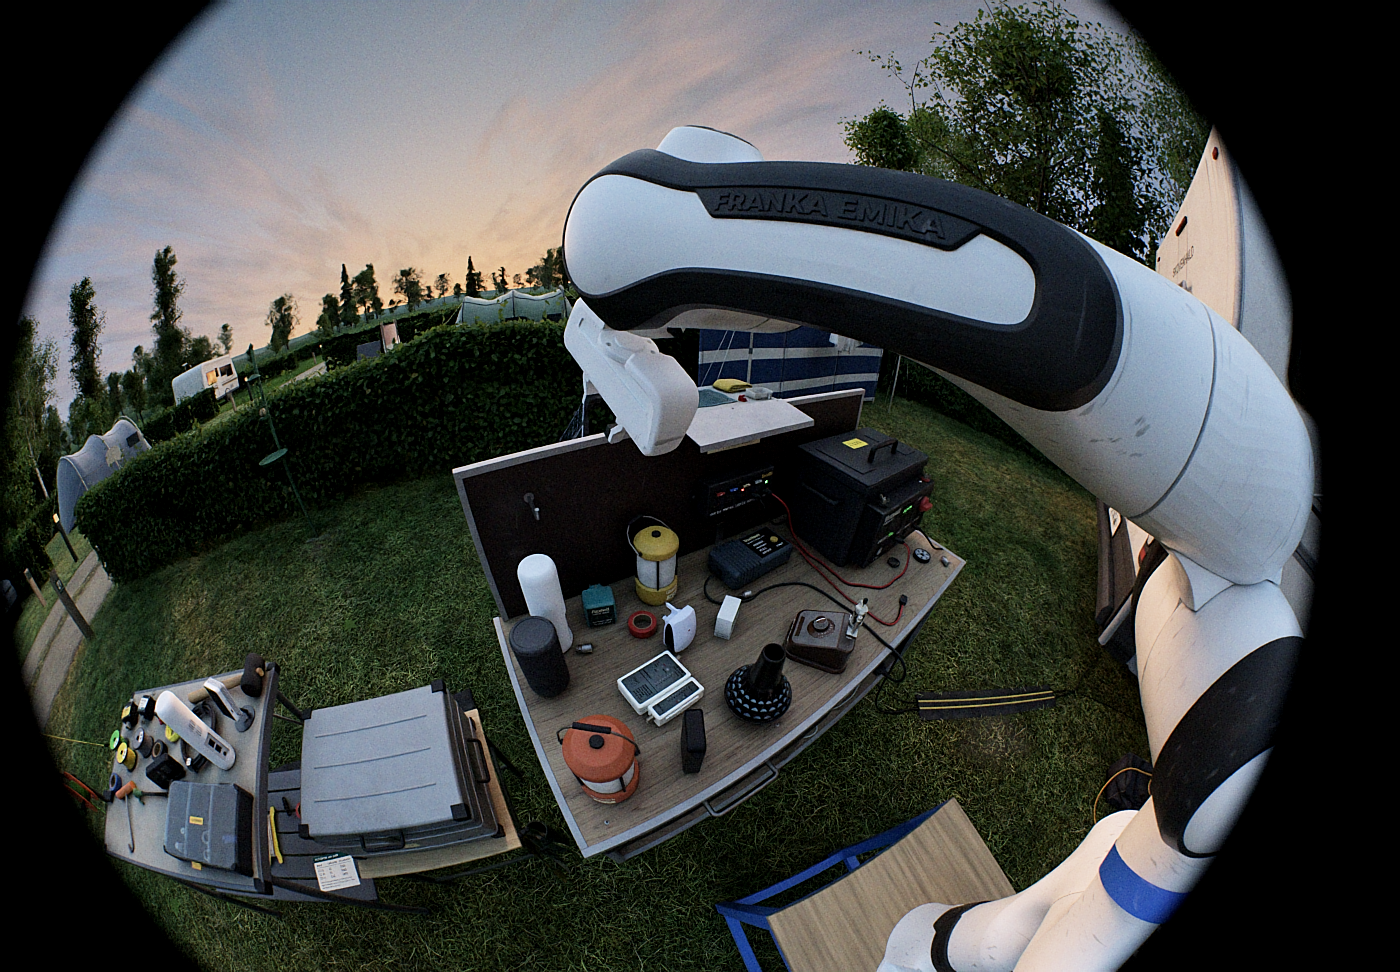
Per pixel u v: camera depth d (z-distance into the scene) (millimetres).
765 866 713
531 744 1069
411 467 2486
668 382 318
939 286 76
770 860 723
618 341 342
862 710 1154
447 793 435
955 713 1039
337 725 483
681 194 117
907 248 77
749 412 740
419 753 487
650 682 554
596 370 379
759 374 3340
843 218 84
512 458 552
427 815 390
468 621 1544
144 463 979
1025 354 65
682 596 758
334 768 403
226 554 1640
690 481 769
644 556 668
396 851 391
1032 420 82
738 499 810
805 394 3775
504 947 447
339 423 2051
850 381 4165
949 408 4141
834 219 86
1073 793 511
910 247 76
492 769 639
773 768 502
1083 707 803
